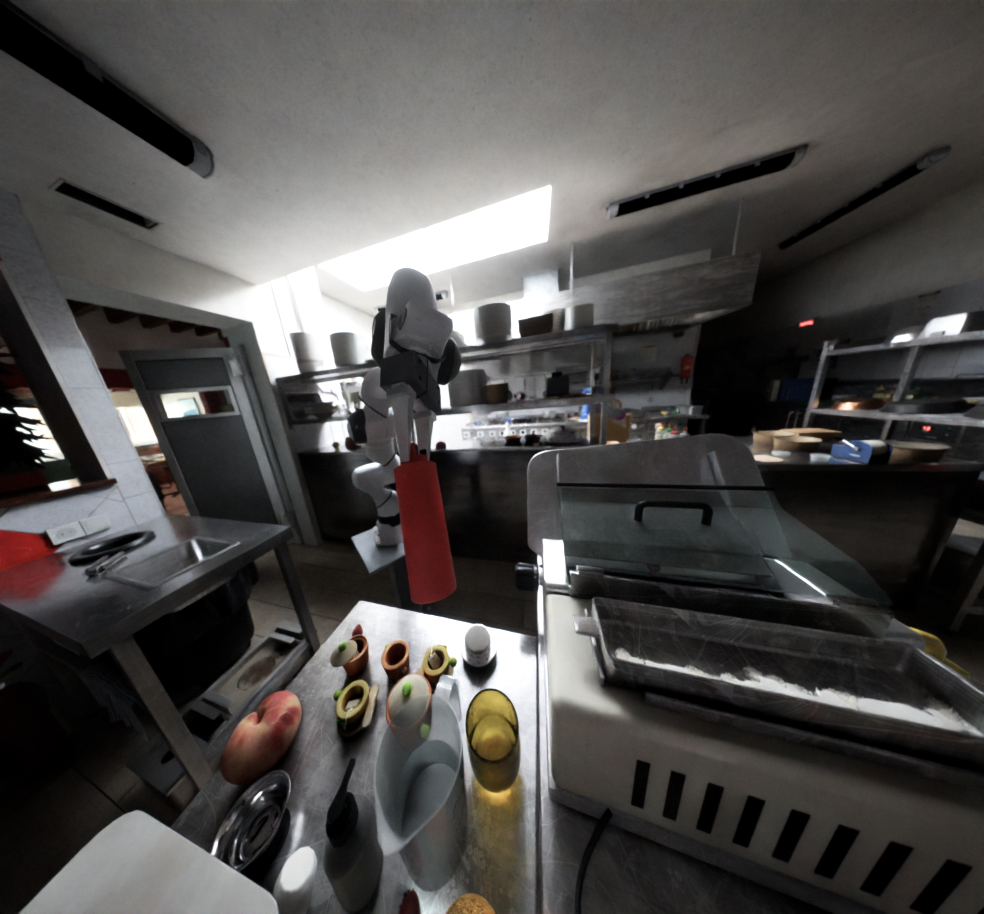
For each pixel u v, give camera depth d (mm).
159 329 3288
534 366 1773
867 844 193
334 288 2976
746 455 527
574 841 276
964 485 1052
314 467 2185
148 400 1827
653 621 312
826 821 198
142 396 1812
